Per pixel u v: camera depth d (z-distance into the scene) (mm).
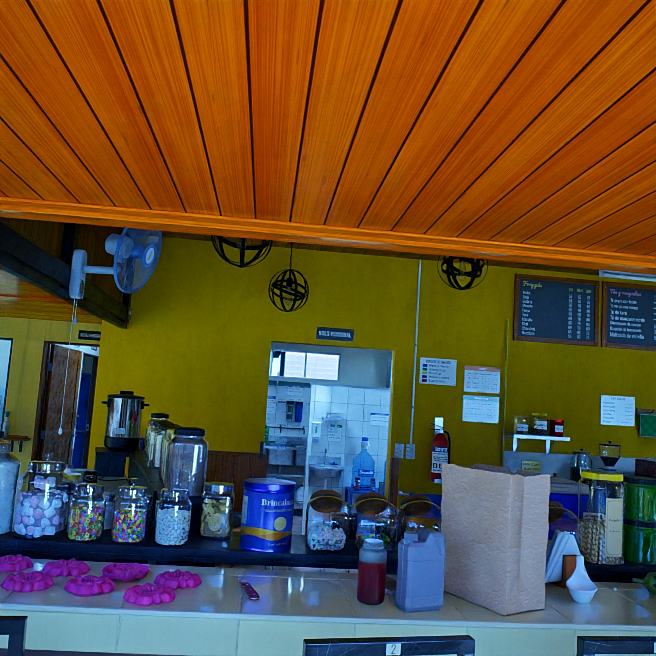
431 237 1806
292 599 1632
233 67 959
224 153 1303
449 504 1801
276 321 5071
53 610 1452
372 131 1153
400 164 1301
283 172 1391
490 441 5141
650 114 1015
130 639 1466
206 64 955
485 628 1549
